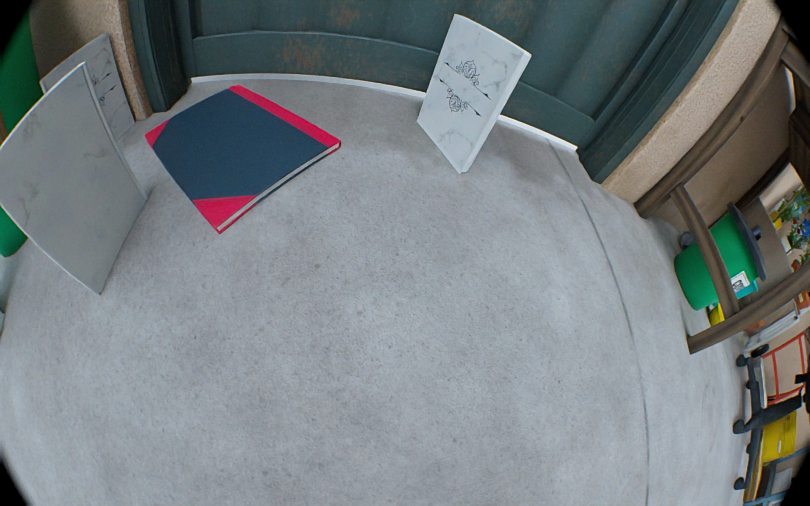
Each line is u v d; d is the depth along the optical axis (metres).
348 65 0.412
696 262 0.432
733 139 0.291
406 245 0.310
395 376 0.233
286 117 0.359
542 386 0.259
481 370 0.255
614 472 0.209
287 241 0.274
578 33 0.324
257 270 0.249
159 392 0.159
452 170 0.404
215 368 0.191
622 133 0.444
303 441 0.183
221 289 0.228
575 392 0.263
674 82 0.270
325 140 0.349
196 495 0.122
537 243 0.372
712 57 0.165
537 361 0.274
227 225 0.261
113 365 0.147
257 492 0.146
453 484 0.188
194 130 0.305
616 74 0.379
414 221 0.331
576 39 0.337
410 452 0.199
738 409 0.331
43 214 0.078
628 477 0.204
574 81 0.427
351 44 0.375
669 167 0.450
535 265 0.348
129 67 0.211
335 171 0.343
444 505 0.176
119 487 0.083
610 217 0.496
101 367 0.139
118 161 0.173
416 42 0.387
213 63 0.348
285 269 0.258
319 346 0.230
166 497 0.106
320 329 0.238
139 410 0.140
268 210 0.287
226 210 0.256
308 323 0.238
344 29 0.356
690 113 0.298
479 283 0.309
